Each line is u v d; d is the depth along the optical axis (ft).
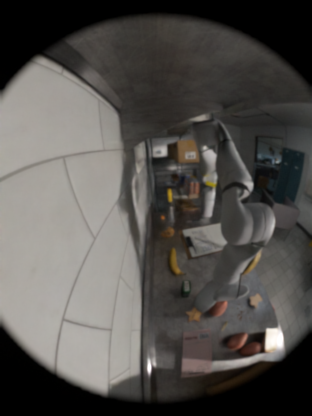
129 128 0.761
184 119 0.731
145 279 1.095
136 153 1.339
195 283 1.247
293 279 1.775
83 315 0.188
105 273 0.414
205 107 0.657
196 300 0.688
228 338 0.462
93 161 0.413
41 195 0.164
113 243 0.564
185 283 1.074
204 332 0.626
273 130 4.917
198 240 1.923
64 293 0.166
